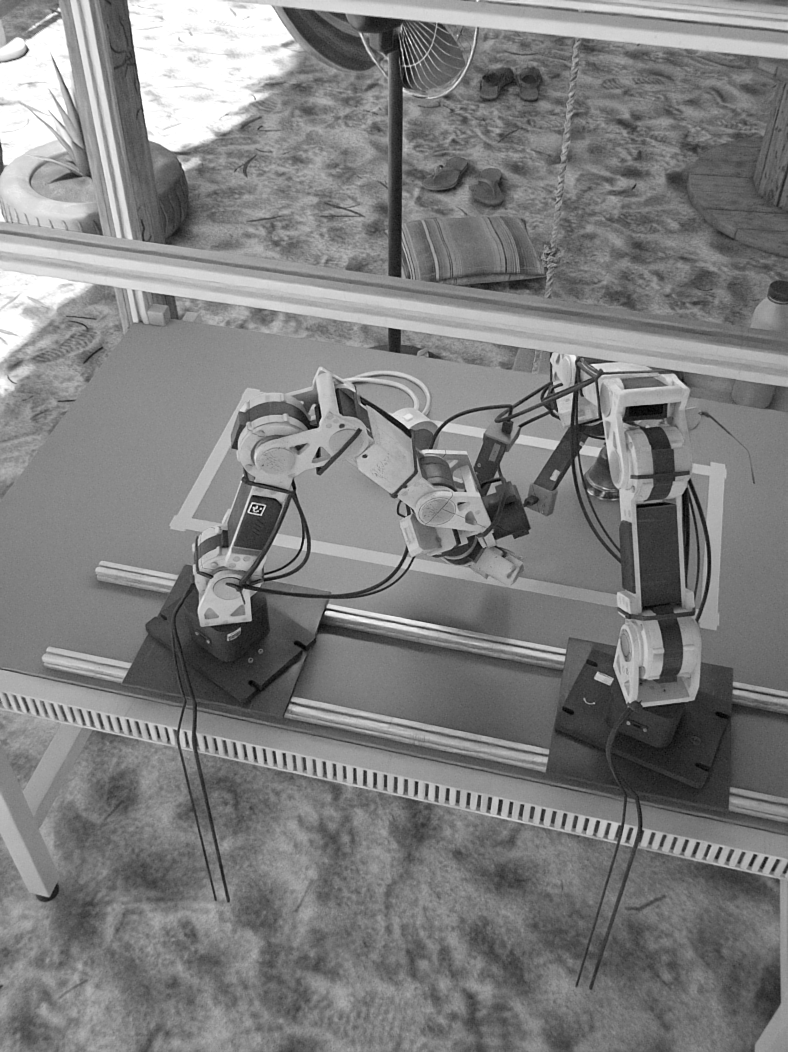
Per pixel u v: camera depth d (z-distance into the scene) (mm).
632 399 1147
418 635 1387
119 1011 1754
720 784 1225
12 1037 1721
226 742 1302
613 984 1794
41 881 1822
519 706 1330
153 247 892
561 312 841
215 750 1324
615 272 3366
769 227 3496
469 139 4009
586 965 1816
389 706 1327
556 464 1420
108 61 1600
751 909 1892
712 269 3385
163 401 1745
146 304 1873
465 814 2013
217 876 1919
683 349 817
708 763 1234
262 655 1335
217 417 1718
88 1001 1765
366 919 1866
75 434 1684
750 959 1831
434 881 1921
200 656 1333
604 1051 1720
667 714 1212
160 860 1939
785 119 3434
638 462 1139
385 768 1268
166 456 1650
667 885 1919
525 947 1840
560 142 4004
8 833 1721
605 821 1226
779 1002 1779
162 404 1740
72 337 3076
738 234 3493
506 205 3663
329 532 1539
